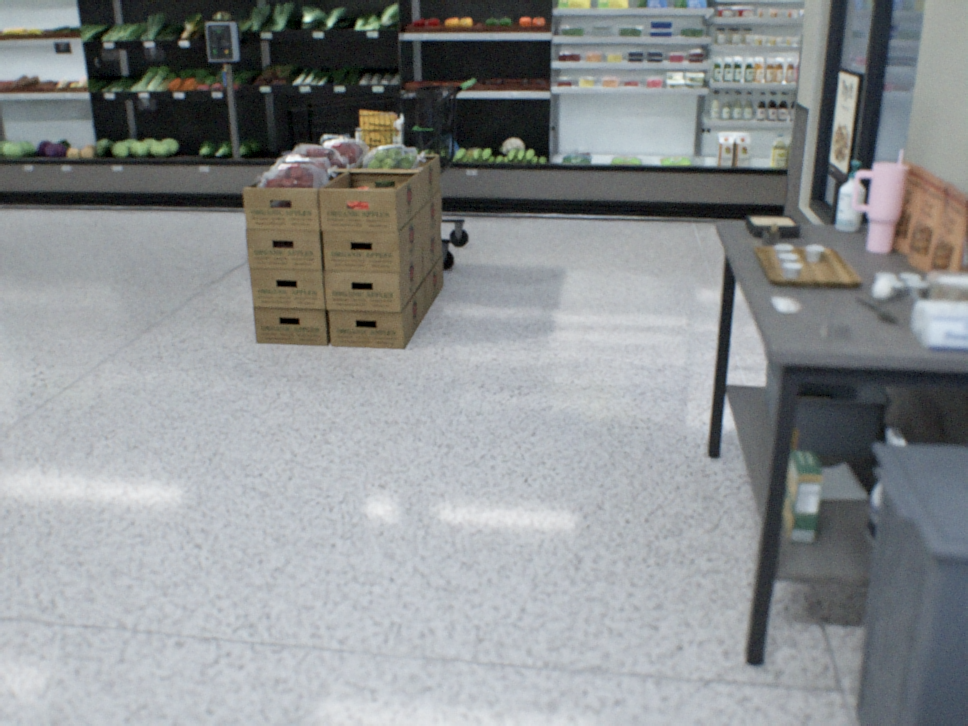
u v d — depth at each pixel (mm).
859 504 2349
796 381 1900
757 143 7076
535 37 6555
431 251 4750
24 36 7071
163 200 7007
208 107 7552
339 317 4164
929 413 2742
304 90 6854
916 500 1623
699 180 6451
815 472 2126
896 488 1672
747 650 2152
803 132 4768
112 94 7054
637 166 6453
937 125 2770
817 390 2938
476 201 6688
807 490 2133
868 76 3764
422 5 7044
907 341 1894
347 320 4164
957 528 1524
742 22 6343
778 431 1944
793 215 4959
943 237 2234
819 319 2028
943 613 1528
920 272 2379
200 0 7250
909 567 1639
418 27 6647
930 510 1581
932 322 1830
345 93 6827
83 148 7823
